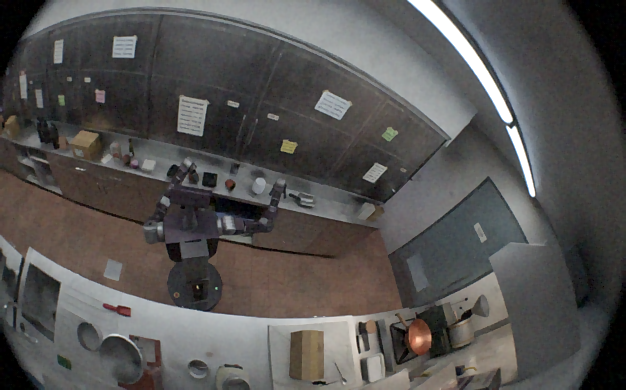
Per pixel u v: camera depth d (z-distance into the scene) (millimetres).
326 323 1269
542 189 822
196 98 1128
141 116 1104
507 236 1582
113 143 1112
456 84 1096
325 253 2596
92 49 542
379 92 1221
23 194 734
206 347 854
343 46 950
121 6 419
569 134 184
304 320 1250
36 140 638
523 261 494
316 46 946
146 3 496
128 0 413
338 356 1133
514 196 1565
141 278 1513
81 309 537
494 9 142
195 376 681
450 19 322
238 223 1177
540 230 1172
